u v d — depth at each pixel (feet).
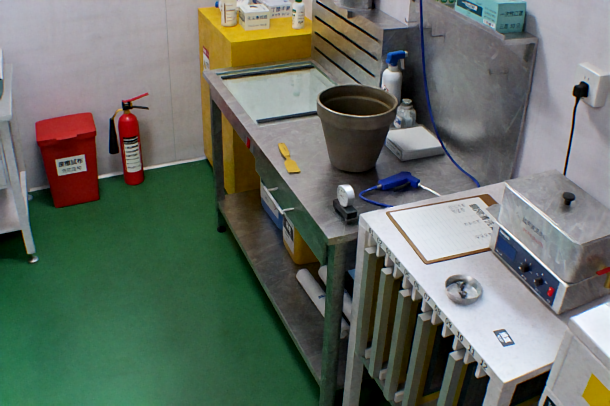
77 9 9.897
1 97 8.445
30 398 7.149
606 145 5.012
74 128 10.110
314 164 6.763
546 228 4.390
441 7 6.111
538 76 5.640
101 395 7.304
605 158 5.050
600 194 5.179
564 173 5.316
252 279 9.276
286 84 8.689
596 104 4.897
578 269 4.230
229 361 7.907
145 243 9.906
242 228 9.305
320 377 6.963
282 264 8.635
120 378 7.559
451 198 5.782
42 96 10.370
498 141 6.299
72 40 10.120
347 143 6.374
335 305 6.174
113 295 8.847
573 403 3.496
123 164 11.165
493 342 4.243
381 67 7.597
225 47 9.383
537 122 5.782
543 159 5.801
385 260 5.304
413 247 5.127
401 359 5.383
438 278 4.819
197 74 11.345
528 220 4.565
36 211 10.534
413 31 7.356
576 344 3.418
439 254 5.051
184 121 11.701
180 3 10.566
